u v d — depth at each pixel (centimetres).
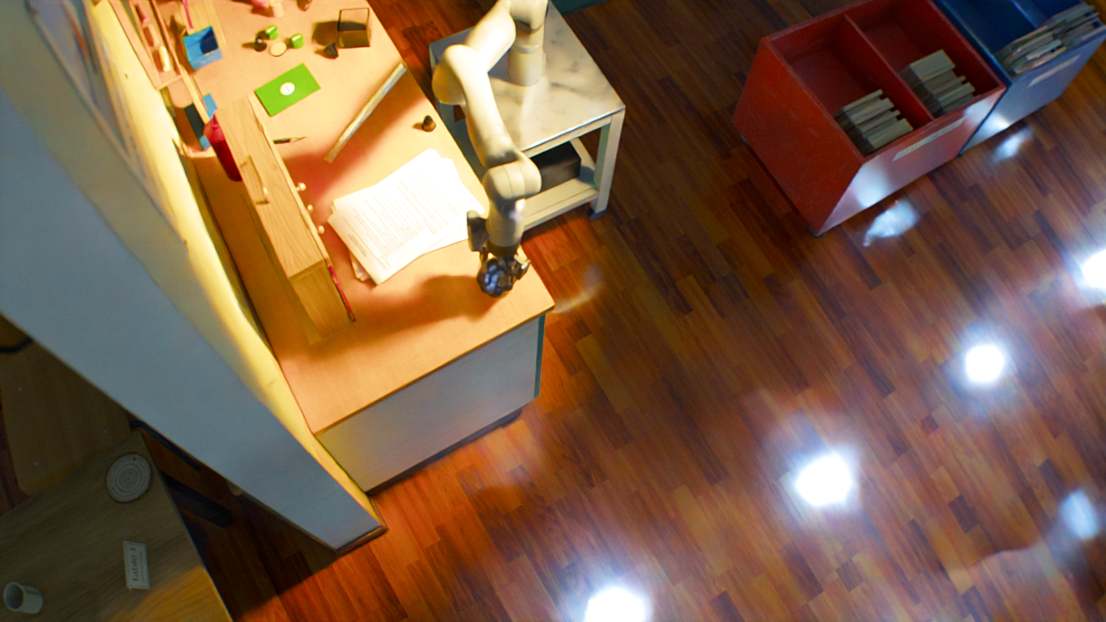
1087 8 259.6
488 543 249.4
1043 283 288.0
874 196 274.8
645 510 254.7
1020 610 245.7
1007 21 275.6
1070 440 266.9
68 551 170.4
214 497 249.6
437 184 201.0
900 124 245.1
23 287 73.4
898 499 258.2
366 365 187.2
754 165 298.0
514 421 262.6
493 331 191.2
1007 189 301.6
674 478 258.4
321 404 183.7
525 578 246.2
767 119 269.9
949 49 263.5
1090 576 249.7
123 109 114.4
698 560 249.9
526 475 257.0
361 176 203.6
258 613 238.2
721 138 301.3
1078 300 286.5
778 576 248.8
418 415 210.1
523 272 181.8
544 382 267.3
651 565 248.9
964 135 272.7
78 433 209.0
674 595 246.0
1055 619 244.5
